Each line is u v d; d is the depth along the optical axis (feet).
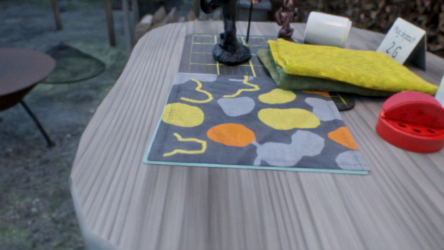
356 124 1.206
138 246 0.696
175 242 0.710
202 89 1.340
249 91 1.350
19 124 7.139
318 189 0.886
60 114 7.602
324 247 0.723
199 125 1.118
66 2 17.592
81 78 9.381
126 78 1.435
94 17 15.301
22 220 4.907
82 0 18.180
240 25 2.346
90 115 7.644
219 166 0.939
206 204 0.813
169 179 0.884
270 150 1.014
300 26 2.427
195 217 0.774
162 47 1.825
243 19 11.766
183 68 1.545
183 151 0.984
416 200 0.872
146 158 0.951
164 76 1.479
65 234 4.737
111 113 1.167
